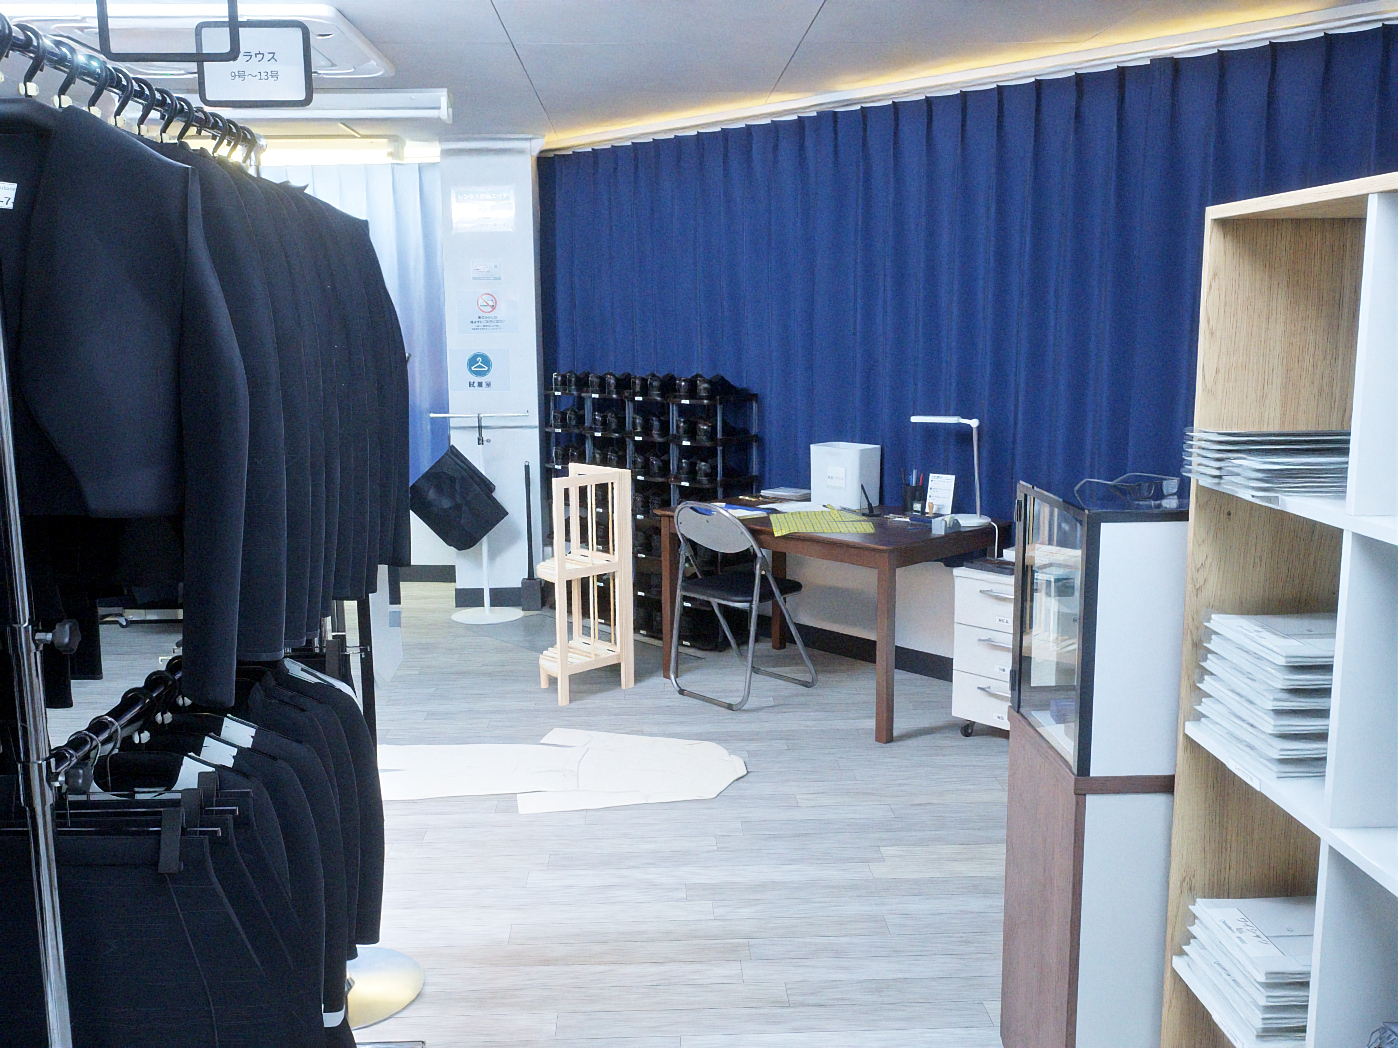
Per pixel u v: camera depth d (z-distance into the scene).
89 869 1.494
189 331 1.365
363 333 1.932
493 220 6.408
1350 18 3.822
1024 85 4.684
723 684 5.284
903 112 5.073
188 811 1.539
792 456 5.747
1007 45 4.319
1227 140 4.151
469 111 5.617
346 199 6.995
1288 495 1.710
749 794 4.078
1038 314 4.719
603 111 5.653
